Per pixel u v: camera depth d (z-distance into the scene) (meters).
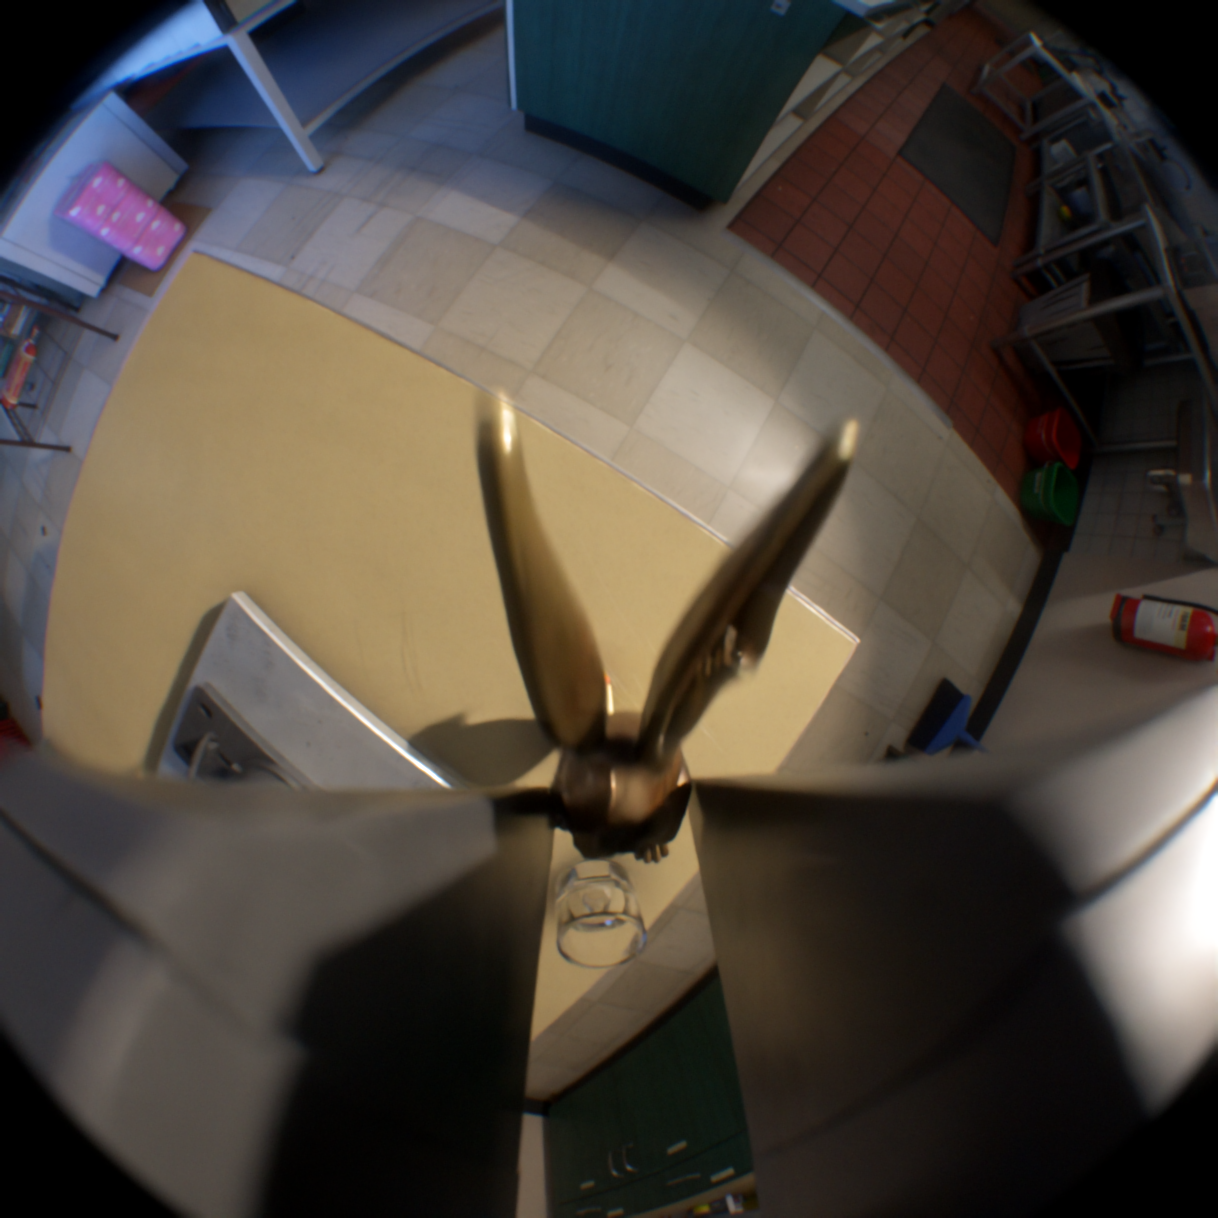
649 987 1.466
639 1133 1.022
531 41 0.563
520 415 0.271
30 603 0.925
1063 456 1.240
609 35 0.507
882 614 1.333
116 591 0.244
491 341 1.088
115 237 0.532
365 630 0.279
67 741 0.248
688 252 1.102
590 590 0.292
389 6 0.529
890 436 1.253
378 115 0.872
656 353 1.142
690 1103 1.006
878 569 1.309
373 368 0.254
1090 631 1.080
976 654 1.415
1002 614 1.410
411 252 1.010
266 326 0.236
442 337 1.069
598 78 0.669
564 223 1.049
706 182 0.936
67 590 0.233
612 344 1.126
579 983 0.342
